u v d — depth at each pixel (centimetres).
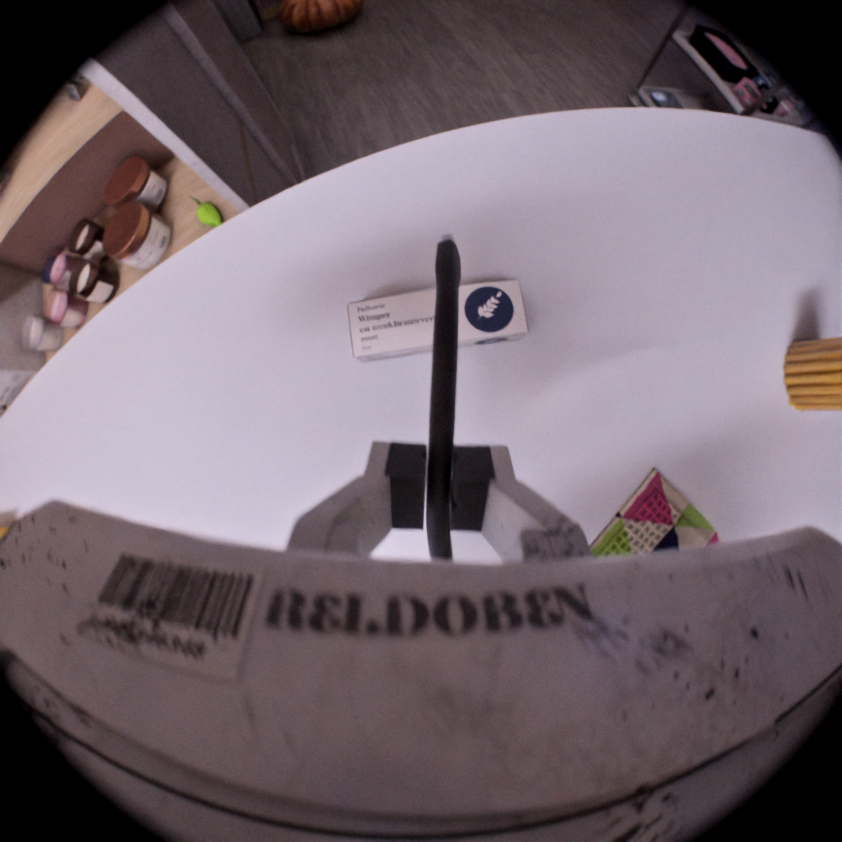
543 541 6.7
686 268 23.3
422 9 88.3
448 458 9.2
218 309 24.7
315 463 25.0
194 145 30.2
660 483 23.9
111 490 25.9
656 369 23.8
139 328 25.0
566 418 24.3
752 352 23.4
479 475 8.7
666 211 23.1
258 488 25.2
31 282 47.4
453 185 23.6
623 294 23.7
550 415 24.3
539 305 23.9
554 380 24.2
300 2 70.7
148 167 43.9
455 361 9.1
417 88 91.5
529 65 89.3
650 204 23.1
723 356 23.5
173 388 25.1
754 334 23.3
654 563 5.2
